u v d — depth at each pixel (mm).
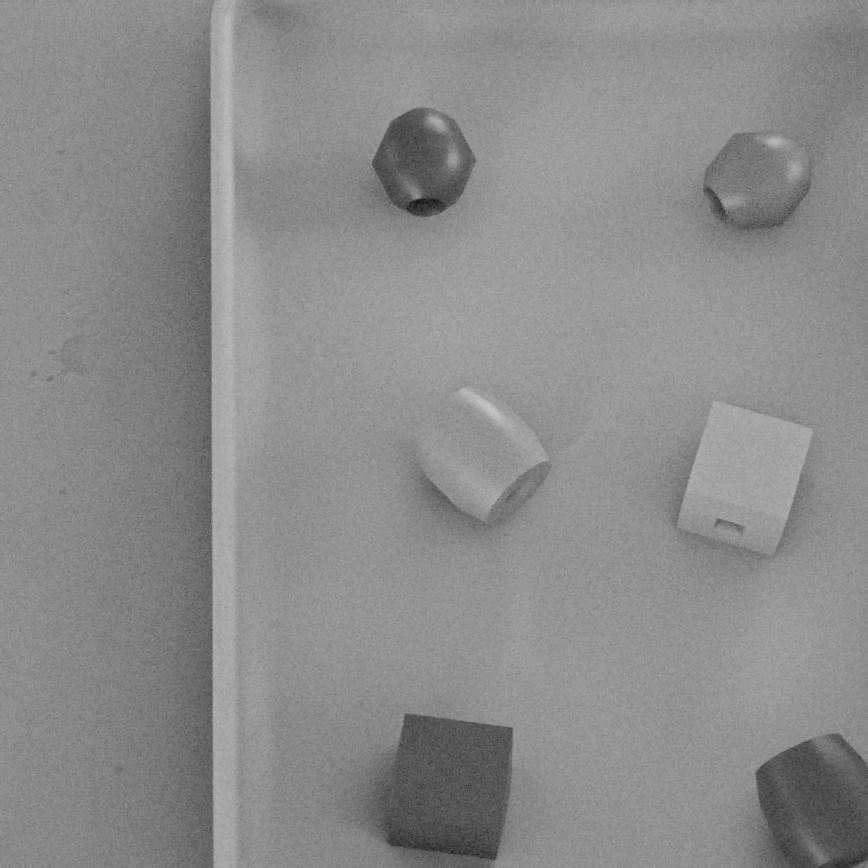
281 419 476
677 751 450
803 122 504
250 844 440
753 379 481
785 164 480
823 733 452
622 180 498
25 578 467
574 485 471
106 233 497
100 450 478
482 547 466
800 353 483
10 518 472
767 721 453
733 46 511
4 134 506
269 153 500
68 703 457
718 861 442
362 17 509
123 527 471
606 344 483
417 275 489
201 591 466
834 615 461
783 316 486
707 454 454
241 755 444
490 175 498
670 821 445
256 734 449
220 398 460
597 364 482
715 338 484
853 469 473
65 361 485
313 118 503
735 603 462
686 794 447
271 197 496
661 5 510
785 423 457
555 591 463
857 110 505
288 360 481
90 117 508
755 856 443
